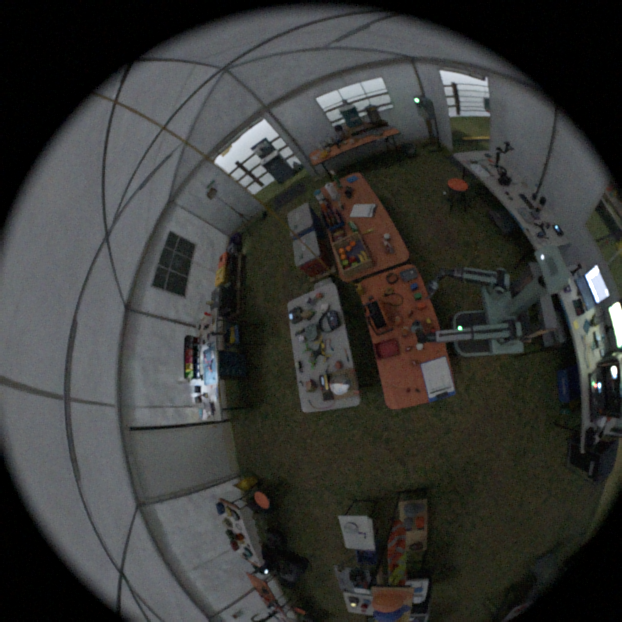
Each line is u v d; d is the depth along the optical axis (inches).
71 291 22.14
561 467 26.87
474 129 63.72
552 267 13.99
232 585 54.87
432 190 85.57
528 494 35.00
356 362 95.29
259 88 45.22
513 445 49.36
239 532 78.50
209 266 150.79
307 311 76.05
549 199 25.31
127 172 28.08
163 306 104.80
